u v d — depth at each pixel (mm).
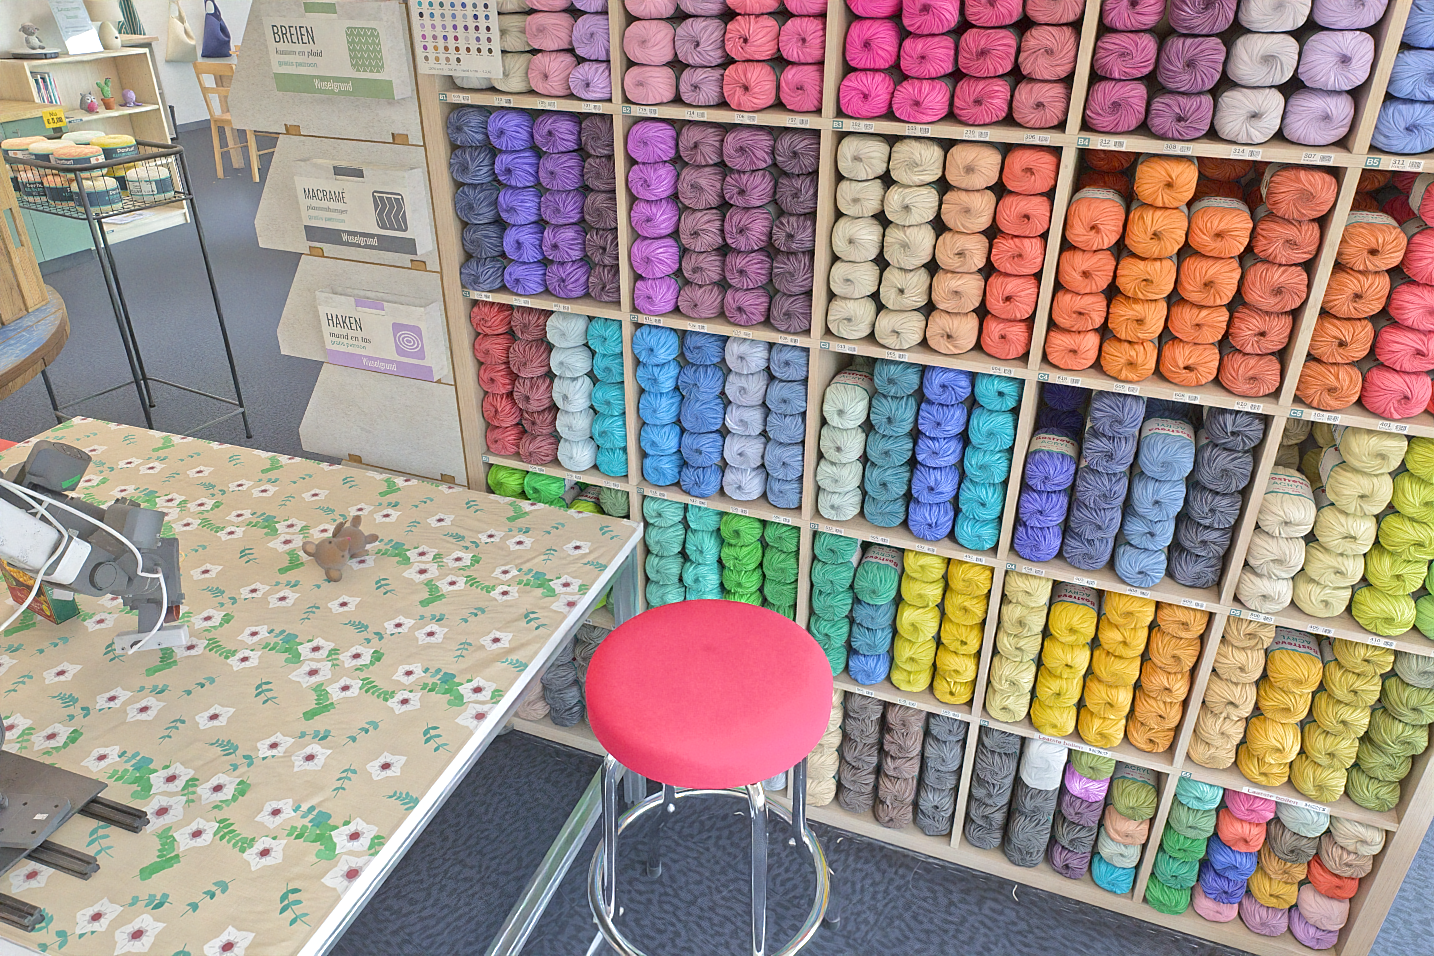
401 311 1902
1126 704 1750
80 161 3090
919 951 1881
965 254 1508
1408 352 1344
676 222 1698
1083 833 1920
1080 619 1731
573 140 1697
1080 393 1742
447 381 1998
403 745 1357
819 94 1510
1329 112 1280
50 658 1515
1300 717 1653
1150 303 1455
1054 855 1966
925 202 1497
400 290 1940
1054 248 1460
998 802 1961
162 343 4622
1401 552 1463
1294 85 1363
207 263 3448
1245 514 1530
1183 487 1572
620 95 1603
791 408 1727
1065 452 1650
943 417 1642
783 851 2084
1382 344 1368
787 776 2160
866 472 1760
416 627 1588
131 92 6100
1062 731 1815
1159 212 1388
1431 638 1513
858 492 1811
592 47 1592
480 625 1593
